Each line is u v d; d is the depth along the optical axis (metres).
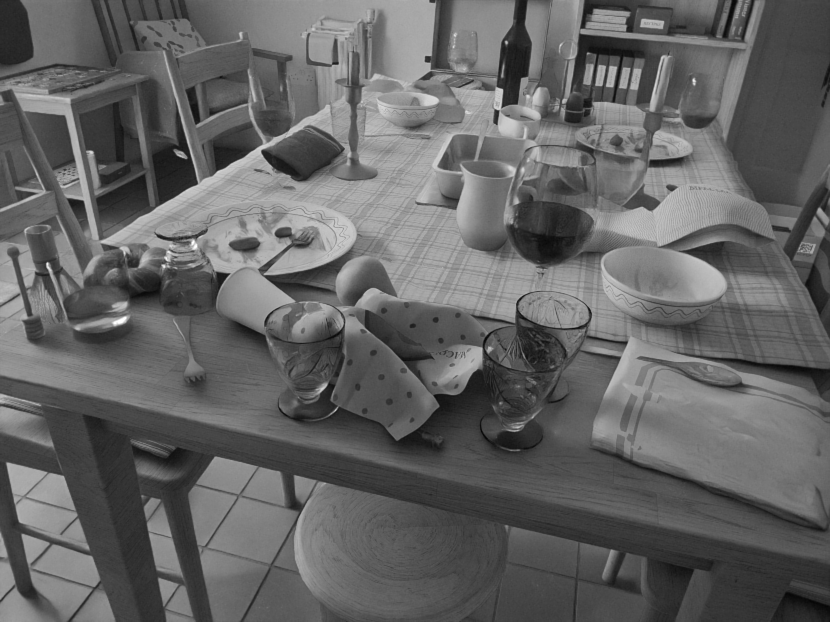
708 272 0.835
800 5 2.808
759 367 0.751
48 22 2.794
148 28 3.093
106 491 0.804
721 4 2.715
